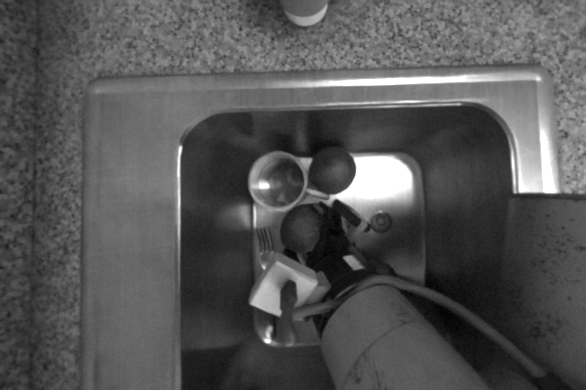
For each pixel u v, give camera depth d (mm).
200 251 239
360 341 132
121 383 201
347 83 211
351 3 217
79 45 216
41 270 208
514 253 150
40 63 215
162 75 211
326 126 257
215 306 263
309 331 370
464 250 280
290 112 218
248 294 354
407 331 129
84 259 204
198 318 232
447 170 311
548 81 209
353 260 197
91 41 216
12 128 197
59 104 214
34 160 212
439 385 103
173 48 216
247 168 356
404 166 381
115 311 203
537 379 114
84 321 202
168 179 208
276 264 145
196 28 216
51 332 205
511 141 210
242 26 216
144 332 203
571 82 213
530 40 215
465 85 211
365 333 133
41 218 209
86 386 199
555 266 126
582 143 211
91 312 202
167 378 201
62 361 204
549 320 126
